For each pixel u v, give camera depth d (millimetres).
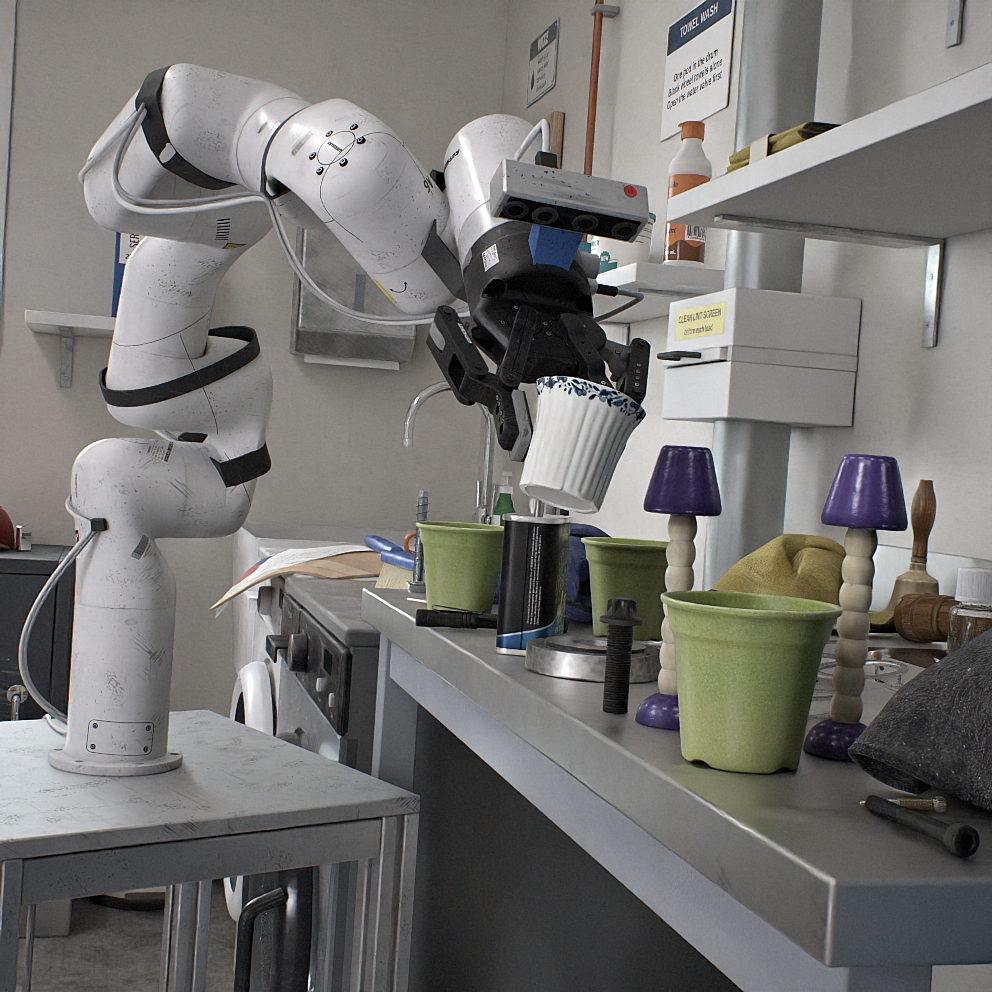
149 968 2872
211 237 1266
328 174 934
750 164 1437
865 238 1634
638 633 1249
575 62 3055
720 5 2298
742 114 1870
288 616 2118
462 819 1670
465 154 950
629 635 889
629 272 2055
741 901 629
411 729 1557
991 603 1100
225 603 2517
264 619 2621
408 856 1347
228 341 1393
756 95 1852
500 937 1688
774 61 1840
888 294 1755
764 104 1845
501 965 1690
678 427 2381
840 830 632
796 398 1795
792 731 740
